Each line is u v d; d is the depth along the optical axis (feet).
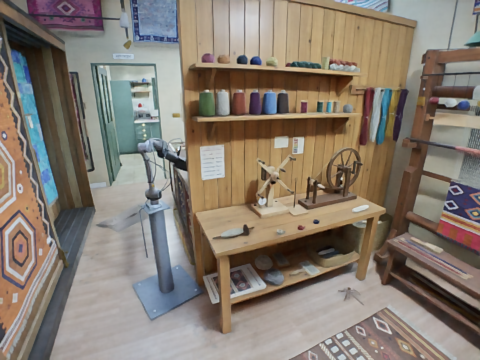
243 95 5.387
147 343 5.273
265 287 6.090
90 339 5.299
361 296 6.571
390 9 7.934
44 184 9.191
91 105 13.068
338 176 6.946
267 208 6.207
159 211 5.825
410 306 6.173
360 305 6.276
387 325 5.646
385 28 6.875
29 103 8.585
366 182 8.501
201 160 5.901
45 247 6.132
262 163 5.398
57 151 10.115
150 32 12.961
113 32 12.441
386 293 6.639
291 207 6.417
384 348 5.098
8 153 4.939
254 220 5.857
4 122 4.907
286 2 5.539
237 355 5.054
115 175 15.894
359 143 7.803
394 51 7.266
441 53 5.921
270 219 5.902
